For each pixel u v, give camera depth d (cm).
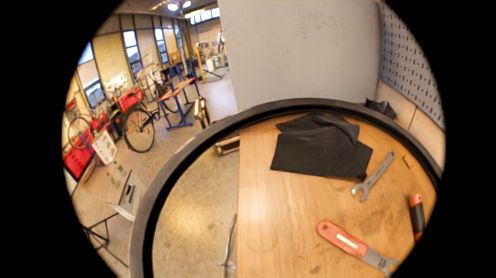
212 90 331.6
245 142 32.2
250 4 25.7
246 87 44.0
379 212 14.0
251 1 24.9
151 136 213.1
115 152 193.2
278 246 15.1
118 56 305.0
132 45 365.3
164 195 22.7
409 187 13.9
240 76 41.5
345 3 20.7
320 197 19.7
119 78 340.9
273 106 35.9
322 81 42.2
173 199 115.2
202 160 152.3
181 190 123.3
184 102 305.5
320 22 28.2
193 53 1072.3
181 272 59.6
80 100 160.3
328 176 22.3
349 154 22.9
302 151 27.0
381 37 25.6
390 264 6.0
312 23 29.0
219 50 532.2
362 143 26.2
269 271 12.2
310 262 12.1
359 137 28.1
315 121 32.6
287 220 18.0
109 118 279.5
